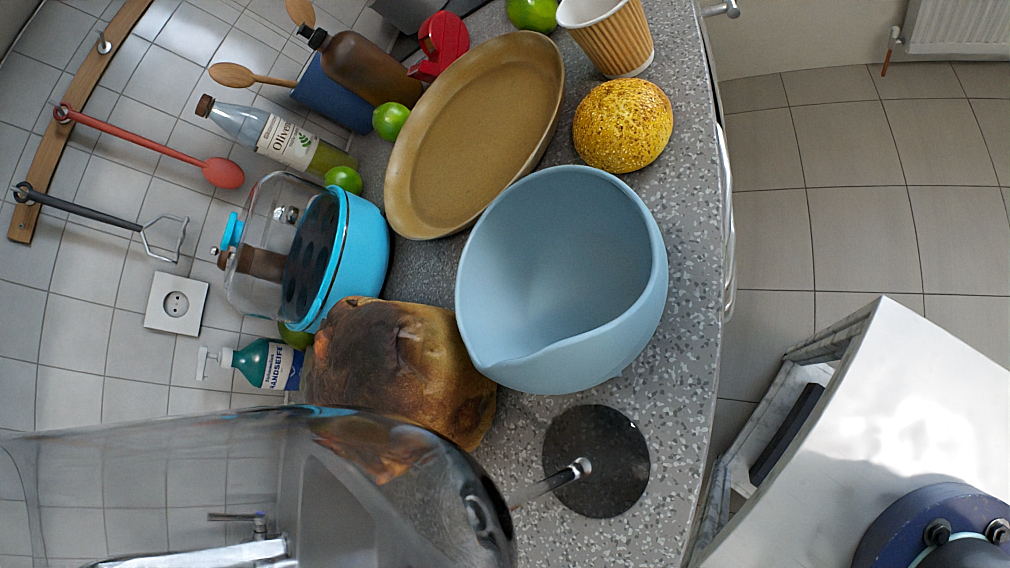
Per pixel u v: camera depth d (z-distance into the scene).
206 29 0.343
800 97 0.818
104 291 0.284
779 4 0.634
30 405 0.189
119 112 0.272
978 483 0.113
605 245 0.198
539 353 0.121
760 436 0.646
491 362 0.180
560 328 0.204
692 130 0.185
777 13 0.665
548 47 0.256
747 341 0.834
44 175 0.200
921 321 0.185
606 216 0.190
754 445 0.649
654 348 0.175
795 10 0.627
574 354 0.120
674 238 0.181
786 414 0.620
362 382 0.180
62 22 0.166
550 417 0.205
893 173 0.608
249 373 0.397
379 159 0.467
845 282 0.681
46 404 0.208
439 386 0.187
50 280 0.222
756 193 0.889
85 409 0.253
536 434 0.208
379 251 0.325
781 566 0.211
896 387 0.191
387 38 0.623
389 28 0.623
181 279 0.368
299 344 0.401
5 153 0.151
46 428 0.203
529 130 0.268
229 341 0.434
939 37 0.379
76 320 0.252
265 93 0.447
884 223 0.622
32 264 0.200
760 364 0.797
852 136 0.698
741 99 0.957
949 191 0.487
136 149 0.302
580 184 0.178
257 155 0.453
